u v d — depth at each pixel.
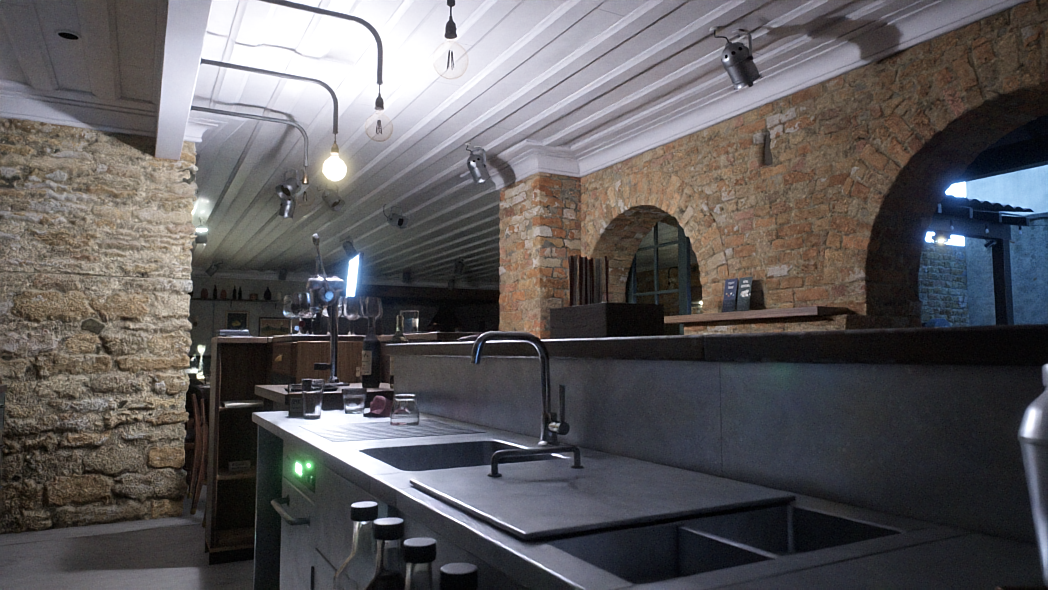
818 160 3.817
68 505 4.408
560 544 0.798
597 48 3.703
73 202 4.534
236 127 4.979
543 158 5.671
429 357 2.399
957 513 0.845
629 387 1.417
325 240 10.237
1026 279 8.173
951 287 8.606
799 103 3.948
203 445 4.800
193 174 4.875
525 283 5.838
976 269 8.661
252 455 3.990
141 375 4.654
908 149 3.373
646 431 1.365
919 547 0.761
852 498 0.969
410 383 2.556
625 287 6.023
